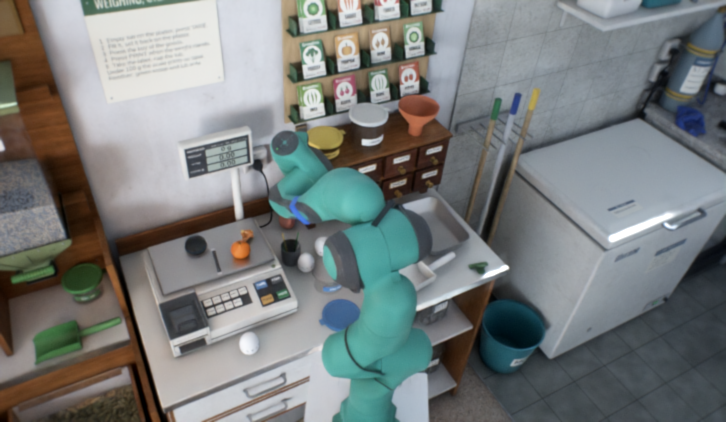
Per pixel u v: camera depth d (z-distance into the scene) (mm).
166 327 1588
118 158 1702
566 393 2607
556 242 2423
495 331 2795
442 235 2055
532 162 2498
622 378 2683
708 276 3213
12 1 1284
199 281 1684
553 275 2498
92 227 1770
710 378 2708
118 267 1963
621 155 2575
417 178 2062
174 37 1548
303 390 1846
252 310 1675
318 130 1852
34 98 1421
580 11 2076
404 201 2189
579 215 2261
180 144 1620
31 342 1680
